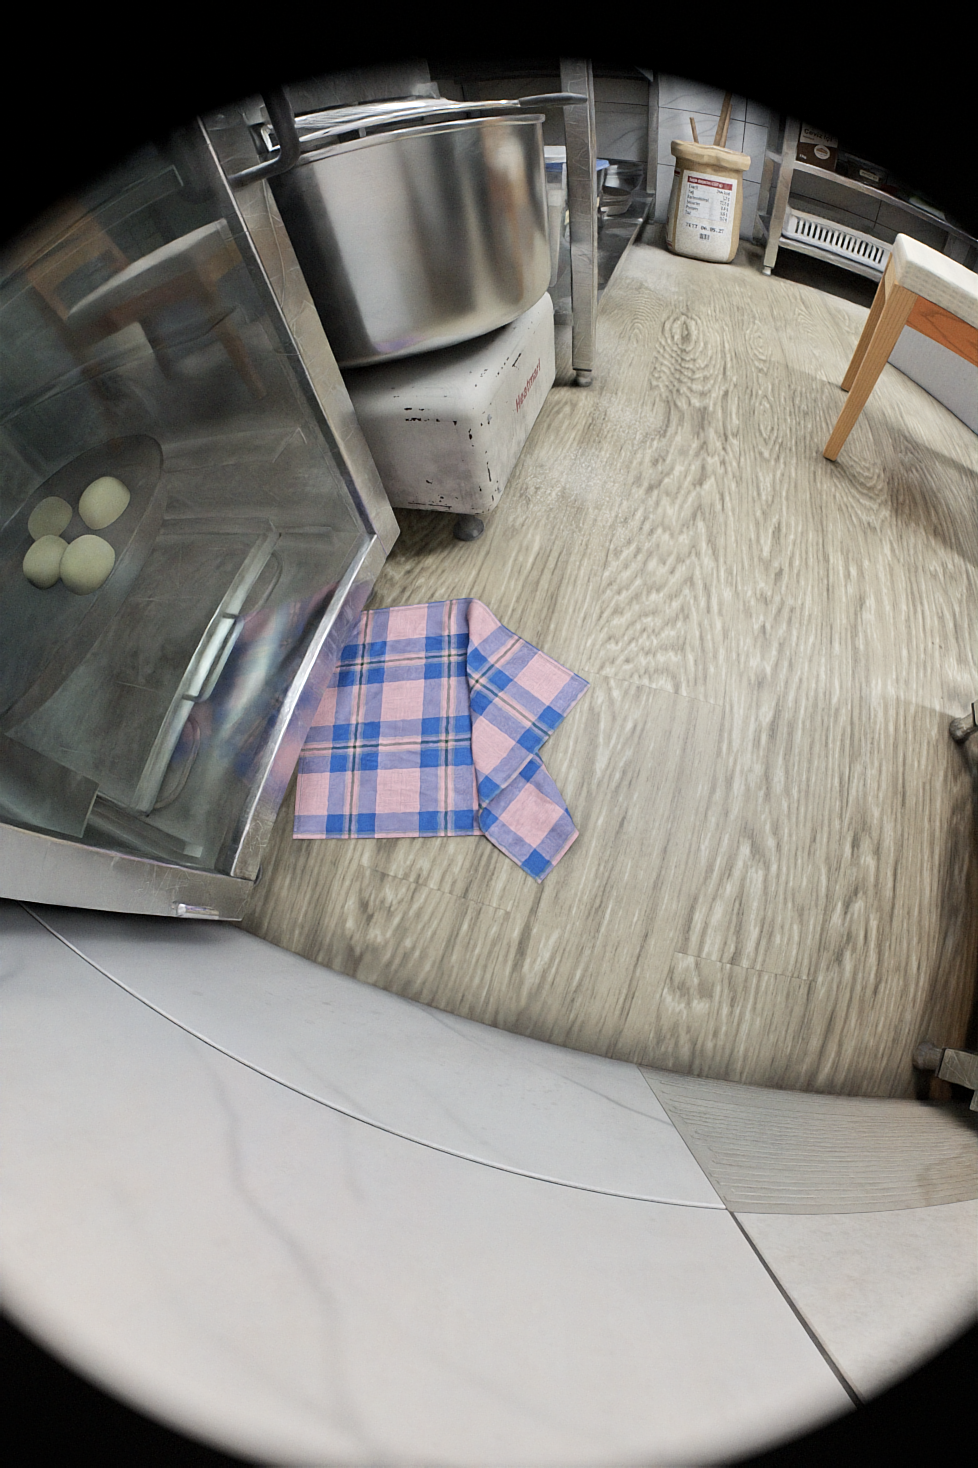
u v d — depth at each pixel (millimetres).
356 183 206
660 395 771
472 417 462
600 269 704
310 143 271
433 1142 217
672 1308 105
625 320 879
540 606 651
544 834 565
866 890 504
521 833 568
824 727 565
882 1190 192
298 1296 86
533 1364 77
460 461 524
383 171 200
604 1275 126
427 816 586
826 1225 158
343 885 576
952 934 468
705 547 656
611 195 906
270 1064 244
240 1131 165
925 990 455
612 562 661
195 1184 118
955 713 545
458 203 251
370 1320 85
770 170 725
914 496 661
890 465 687
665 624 626
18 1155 80
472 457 518
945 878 489
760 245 1117
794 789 549
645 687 604
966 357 343
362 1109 231
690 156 629
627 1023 501
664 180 981
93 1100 132
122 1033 196
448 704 623
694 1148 273
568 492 708
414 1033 407
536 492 713
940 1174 197
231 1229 104
